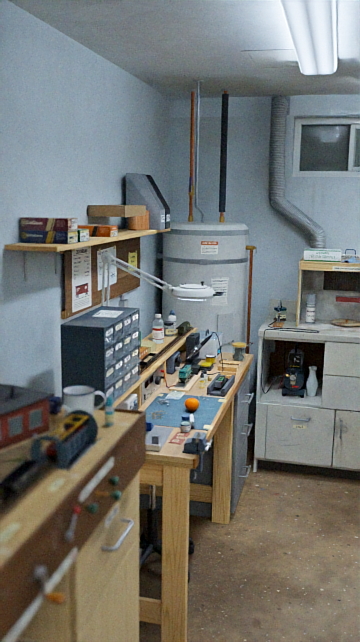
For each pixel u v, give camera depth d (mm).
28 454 1481
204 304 3717
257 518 3268
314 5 1859
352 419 3592
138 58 2929
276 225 4101
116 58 2936
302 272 3771
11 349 2249
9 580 1038
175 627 2272
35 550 1127
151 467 2188
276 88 3674
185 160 4168
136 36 2525
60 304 2631
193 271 3690
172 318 3415
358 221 3970
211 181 4152
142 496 3344
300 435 3686
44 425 1613
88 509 1351
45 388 2541
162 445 2224
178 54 2834
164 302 3895
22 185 2253
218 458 3149
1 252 2140
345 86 3573
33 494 1285
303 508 3381
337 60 2906
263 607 2558
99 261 2975
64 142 2571
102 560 1532
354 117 3983
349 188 3946
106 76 2976
